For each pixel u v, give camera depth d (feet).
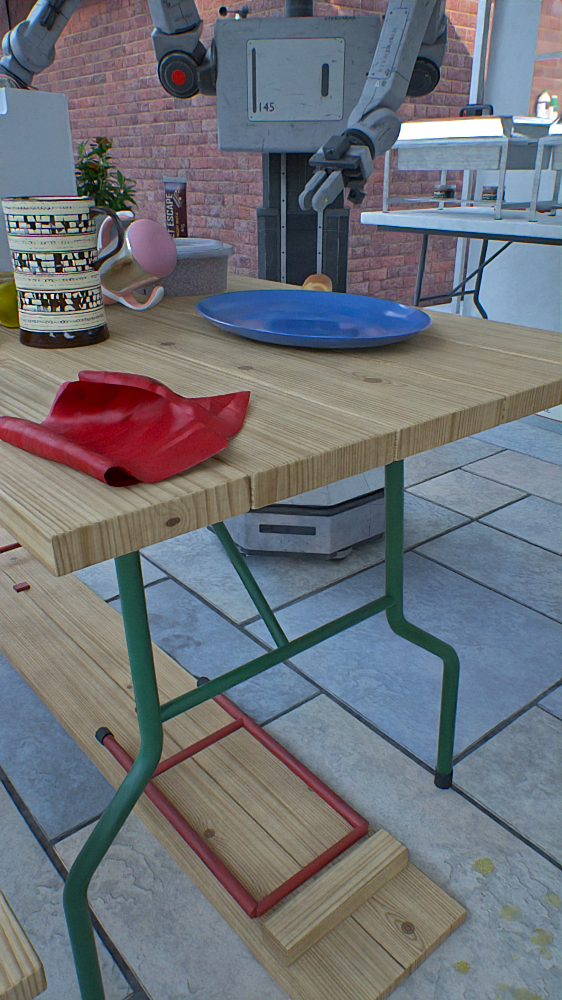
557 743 4.275
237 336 2.834
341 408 1.998
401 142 9.550
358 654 5.052
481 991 2.993
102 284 3.292
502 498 7.411
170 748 4.119
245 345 2.693
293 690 4.707
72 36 19.229
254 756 4.063
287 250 5.999
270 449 1.709
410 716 4.485
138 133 18.042
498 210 8.725
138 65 17.308
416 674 4.855
